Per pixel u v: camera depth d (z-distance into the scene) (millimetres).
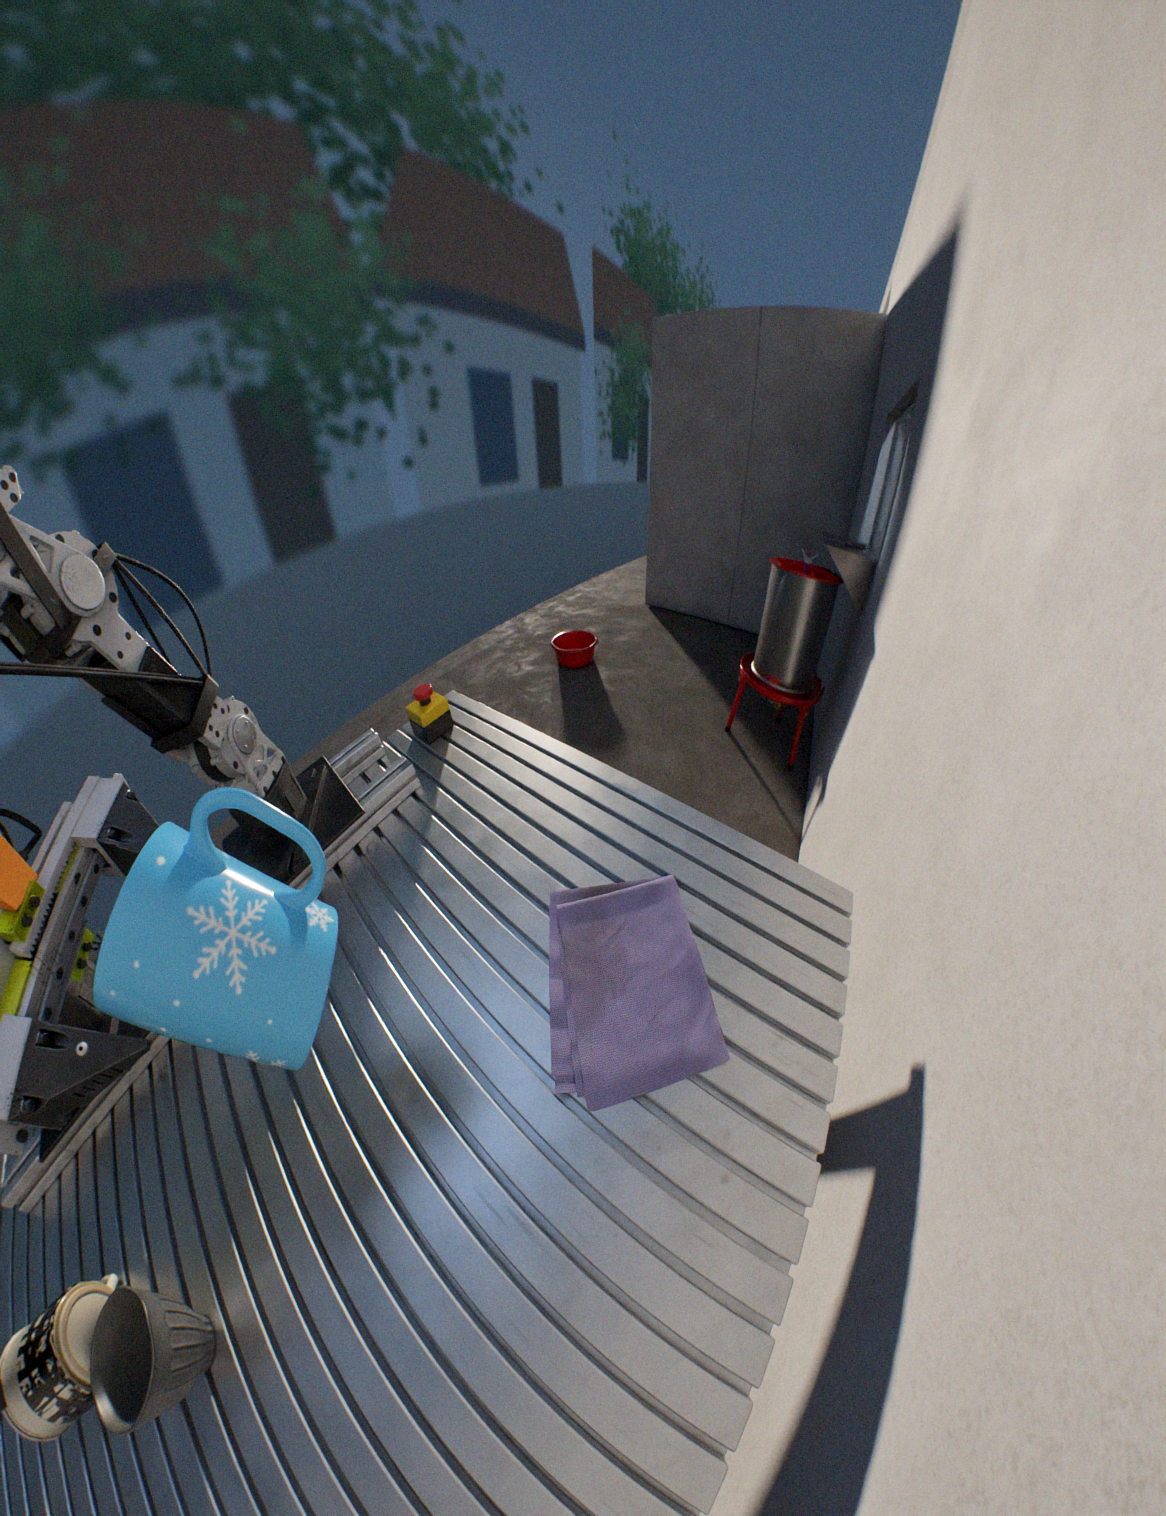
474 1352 140
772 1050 277
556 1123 252
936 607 502
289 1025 139
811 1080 253
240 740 312
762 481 2327
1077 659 157
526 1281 181
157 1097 198
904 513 776
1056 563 183
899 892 445
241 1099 226
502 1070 280
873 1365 121
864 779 775
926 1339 100
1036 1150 101
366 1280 159
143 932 87
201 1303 105
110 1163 134
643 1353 142
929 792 426
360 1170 212
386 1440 90
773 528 2466
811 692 1566
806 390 1785
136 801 131
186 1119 196
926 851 395
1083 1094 84
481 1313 158
